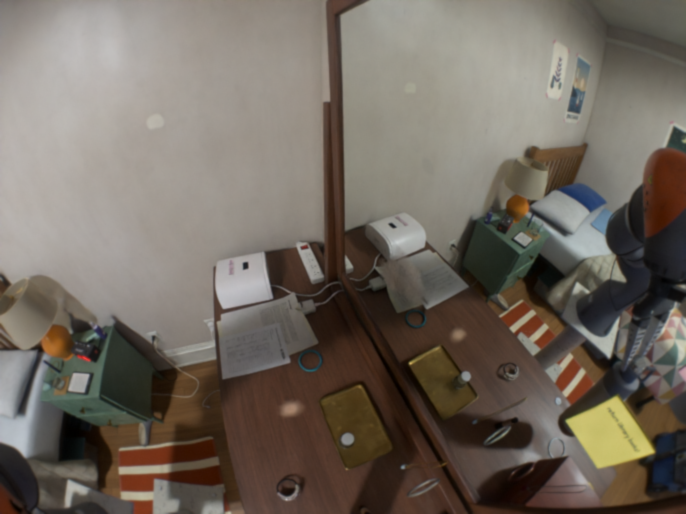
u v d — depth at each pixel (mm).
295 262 976
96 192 601
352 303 943
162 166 673
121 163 597
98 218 654
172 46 458
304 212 1023
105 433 863
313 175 929
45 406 536
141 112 537
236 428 484
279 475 404
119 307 917
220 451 973
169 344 1210
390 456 442
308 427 503
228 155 753
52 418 545
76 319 829
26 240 511
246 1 452
